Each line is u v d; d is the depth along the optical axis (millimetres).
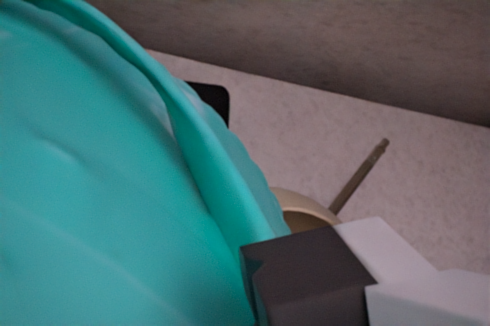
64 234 73
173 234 91
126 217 85
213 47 520
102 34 124
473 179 576
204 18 485
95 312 66
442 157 569
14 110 94
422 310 54
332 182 514
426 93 590
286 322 59
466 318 51
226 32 501
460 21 489
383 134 550
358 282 60
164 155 113
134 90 132
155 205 94
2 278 61
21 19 137
